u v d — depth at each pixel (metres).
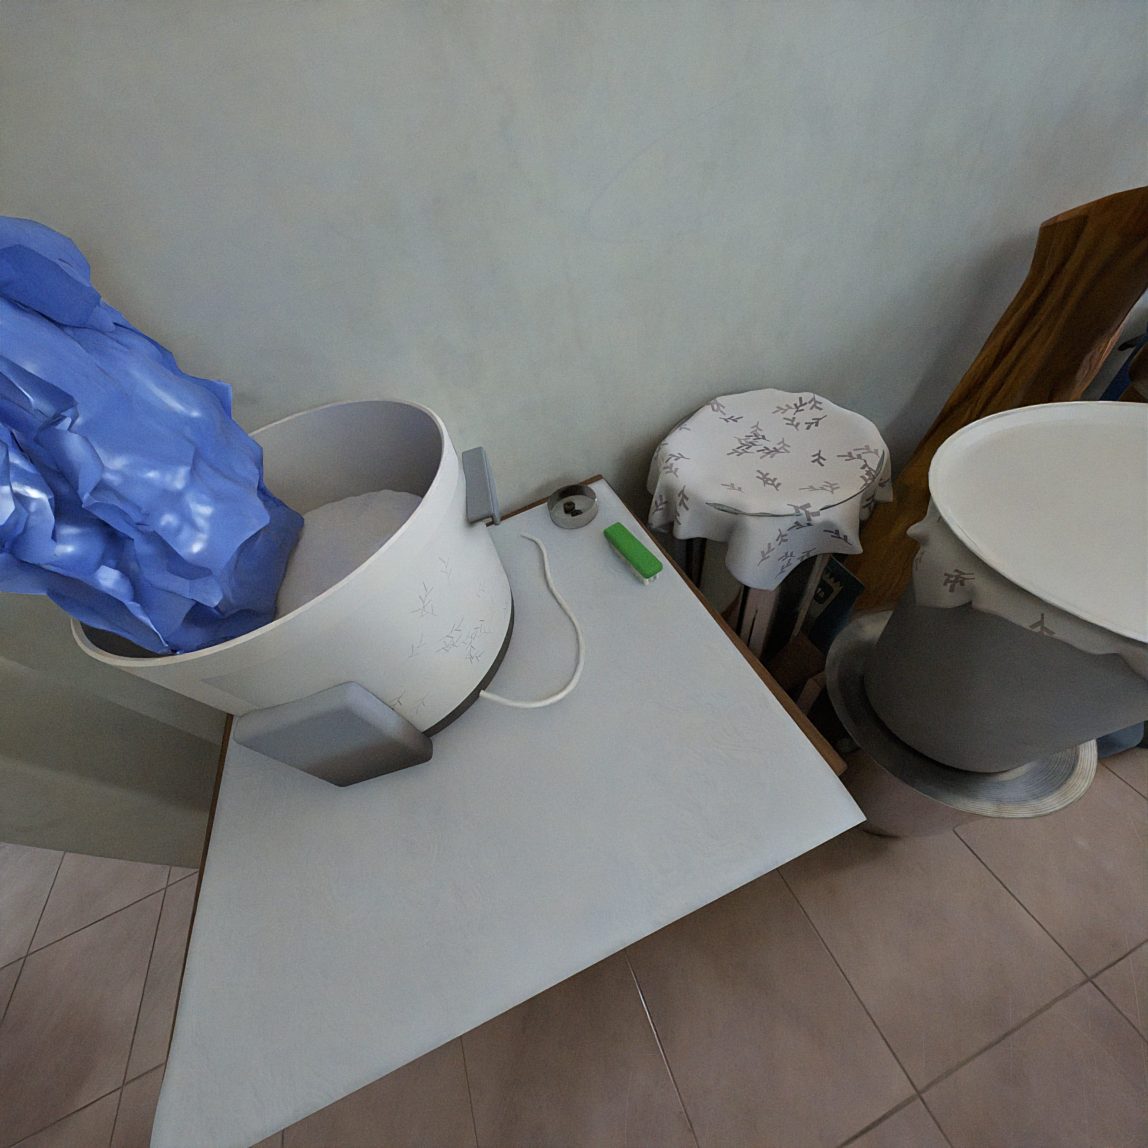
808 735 0.335
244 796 0.400
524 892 0.307
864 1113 0.589
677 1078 0.642
